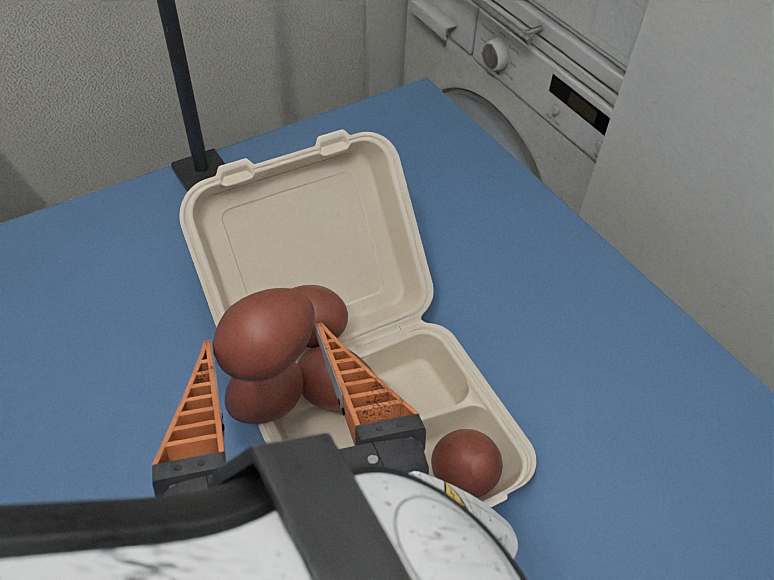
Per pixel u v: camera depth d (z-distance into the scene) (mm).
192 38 1294
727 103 772
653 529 645
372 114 1020
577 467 681
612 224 1007
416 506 178
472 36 1274
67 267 823
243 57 1376
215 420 424
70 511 135
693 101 809
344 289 736
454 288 818
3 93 1184
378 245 742
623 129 919
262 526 154
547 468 680
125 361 744
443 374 731
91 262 829
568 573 618
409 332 728
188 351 754
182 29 1272
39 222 867
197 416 432
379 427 417
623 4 962
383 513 170
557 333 781
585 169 1154
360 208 730
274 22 1360
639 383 743
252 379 494
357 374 466
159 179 921
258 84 1436
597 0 999
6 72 1163
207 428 423
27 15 1122
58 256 833
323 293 670
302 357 660
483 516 301
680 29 787
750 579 619
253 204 688
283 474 163
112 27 1204
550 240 871
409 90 1059
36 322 772
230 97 1422
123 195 901
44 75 1199
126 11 1199
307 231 712
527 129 1245
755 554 633
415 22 1423
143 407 710
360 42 1498
